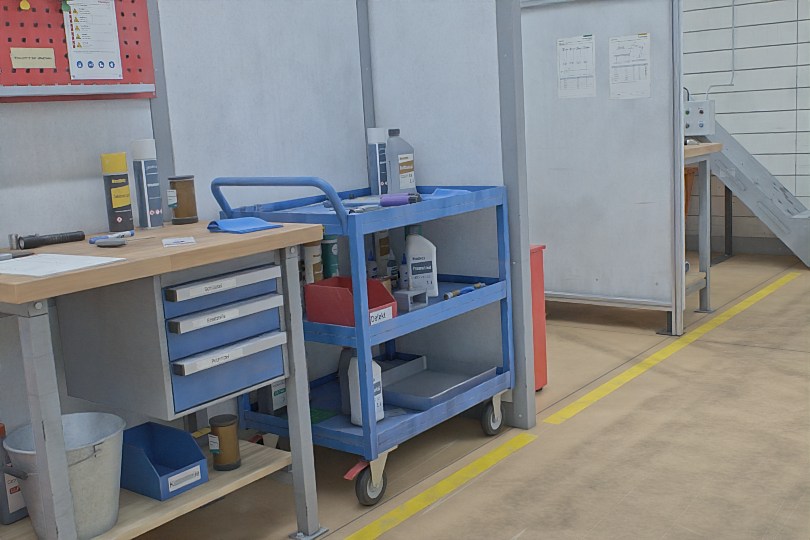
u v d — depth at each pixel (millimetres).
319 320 2736
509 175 3116
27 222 2371
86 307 2268
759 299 5047
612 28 4370
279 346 2406
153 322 2106
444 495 2743
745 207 6448
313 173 3193
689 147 4479
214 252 2125
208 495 2310
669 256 4388
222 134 2863
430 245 3036
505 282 3131
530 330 3219
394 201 2861
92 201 2516
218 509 2744
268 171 3025
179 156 2738
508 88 3061
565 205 4686
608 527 2473
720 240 6598
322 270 3103
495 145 3131
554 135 4657
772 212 5802
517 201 3114
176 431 2442
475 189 3175
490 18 3058
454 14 3143
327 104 3228
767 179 6066
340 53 3266
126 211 2466
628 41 4331
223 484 2365
